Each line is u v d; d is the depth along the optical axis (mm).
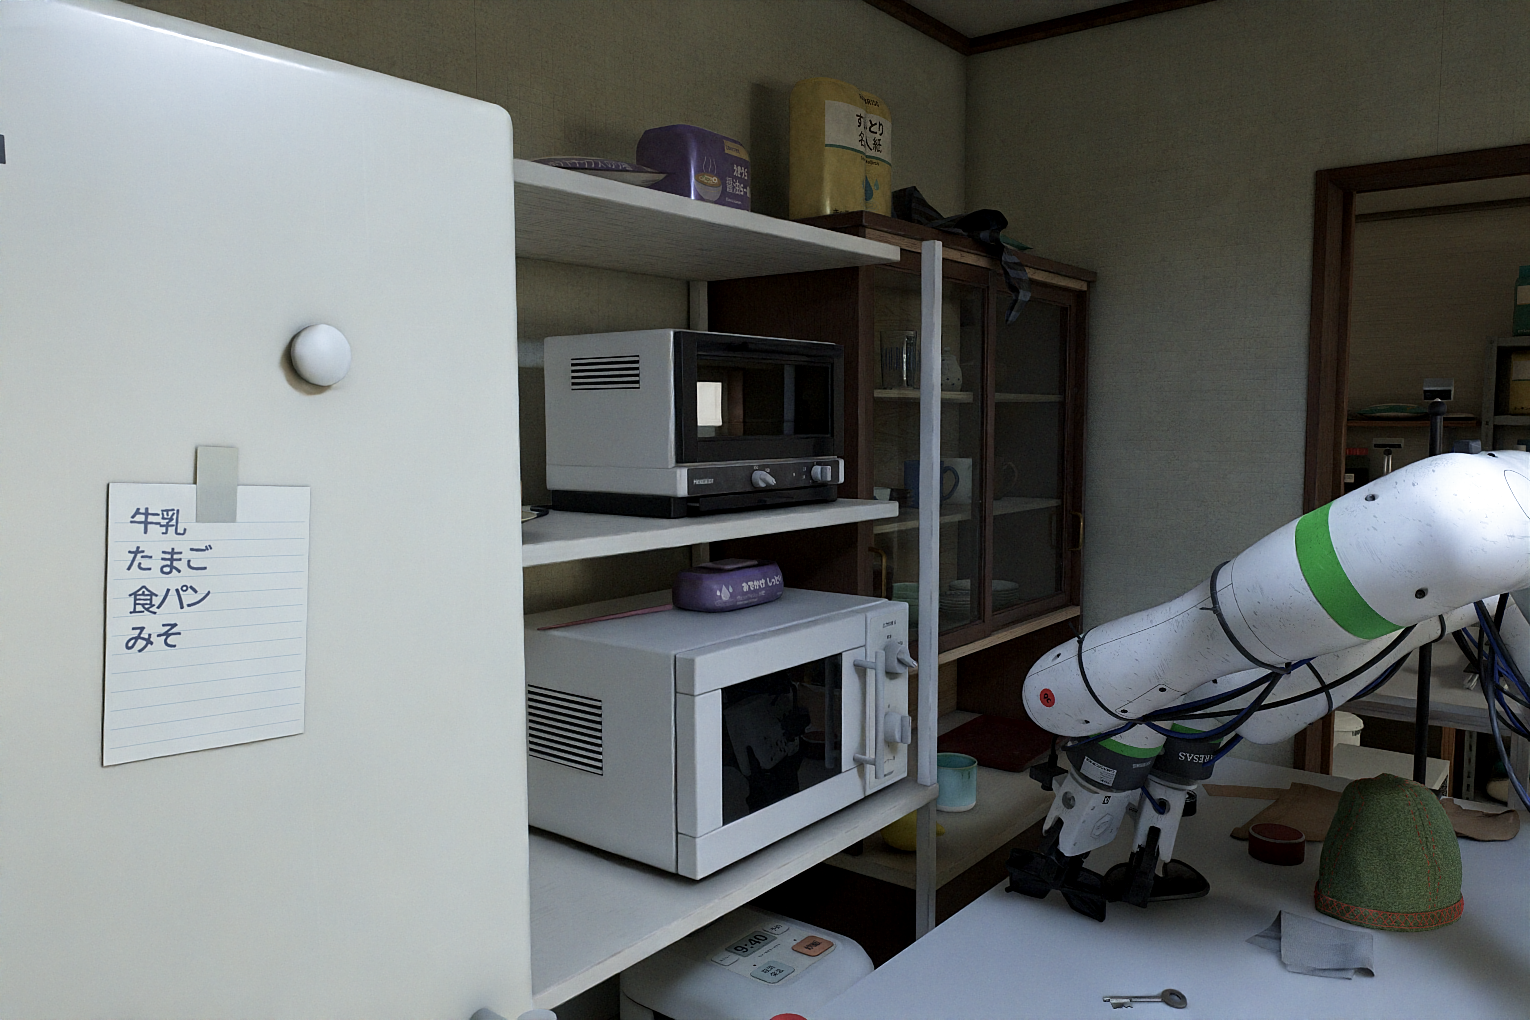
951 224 1888
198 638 498
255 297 512
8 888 445
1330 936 1335
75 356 455
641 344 1328
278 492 524
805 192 1780
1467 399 4415
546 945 1099
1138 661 1120
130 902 482
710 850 1232
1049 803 1960
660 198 1177
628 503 1360
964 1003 1216
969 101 2475
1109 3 2239
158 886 491
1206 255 2189
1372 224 4575
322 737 550
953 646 1932
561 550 1093
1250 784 1937
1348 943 1317
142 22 469
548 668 1344
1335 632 966
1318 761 2226
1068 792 1378
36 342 443
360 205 552
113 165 462
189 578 494
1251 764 2048
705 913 1186
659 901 1198
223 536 505
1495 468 883
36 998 455
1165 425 2261
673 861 1237
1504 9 1867
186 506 491
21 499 442
